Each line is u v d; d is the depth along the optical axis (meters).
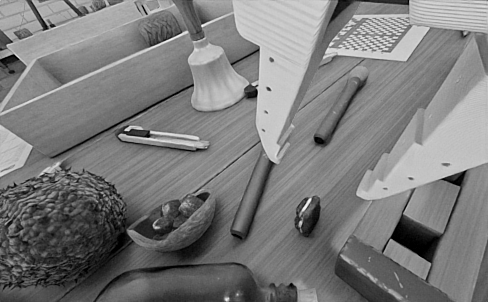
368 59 0.248
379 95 0.199
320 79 0.242
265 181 0.160
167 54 0.266
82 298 0.130
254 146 0.190
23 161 0.263
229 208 0.151
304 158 0.167
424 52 0.232
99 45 0.435
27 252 0.100
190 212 0.125
